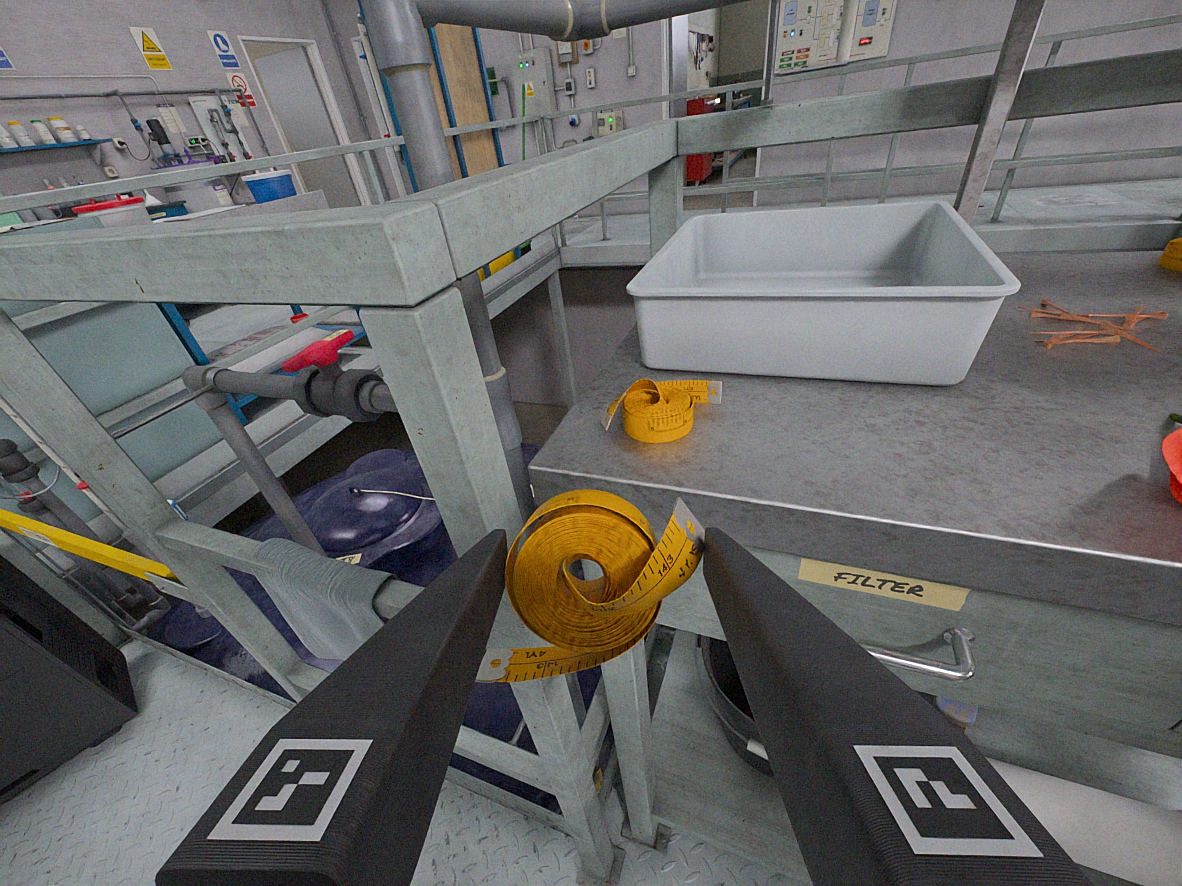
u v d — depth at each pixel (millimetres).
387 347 249
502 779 1161
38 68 3567
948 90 499
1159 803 694
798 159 4746
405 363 251
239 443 782
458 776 928
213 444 2097
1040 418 309
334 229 217
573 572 485
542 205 324
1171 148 3043
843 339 352
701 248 595
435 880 861
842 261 548
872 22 4011
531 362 7445
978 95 493
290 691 842
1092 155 3141
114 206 1811
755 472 301
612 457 332
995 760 697
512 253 4206
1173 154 3000
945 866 58
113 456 559
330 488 1683
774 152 4783
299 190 5492
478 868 867
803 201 4934
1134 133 3864
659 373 424
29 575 1194
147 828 988
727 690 886
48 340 1592
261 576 548
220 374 686
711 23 7463
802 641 99
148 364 1848
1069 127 3971
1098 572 231
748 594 118
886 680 88
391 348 248
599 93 5031
